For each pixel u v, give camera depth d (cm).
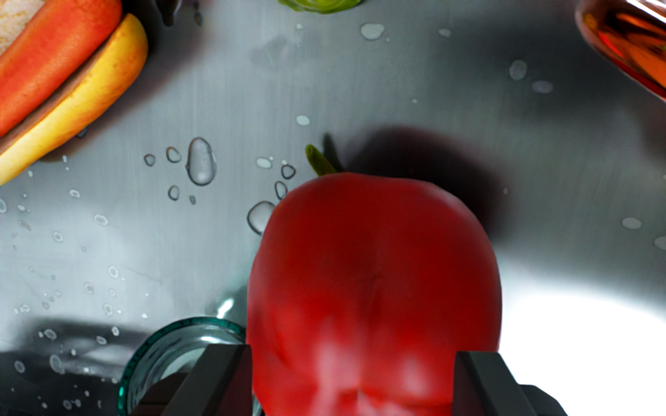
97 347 31.3
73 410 33.8
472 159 20.6
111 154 26.5
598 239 20.0
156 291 28.4
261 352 18.0
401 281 16.1
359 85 21.2
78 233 29.0
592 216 19.9
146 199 26.7
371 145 21.8
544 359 22.3
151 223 27.1
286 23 21.4
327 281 16.1
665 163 18.6
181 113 24.4
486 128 20.1
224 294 27.0
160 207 26.6
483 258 17.6
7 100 22.8
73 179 27.9
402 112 21.0
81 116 22.9
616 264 20.1
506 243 21.2
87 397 33.0
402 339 15.6
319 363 16.3
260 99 22.9
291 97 22.4
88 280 29.8
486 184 20.8
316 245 16.7
